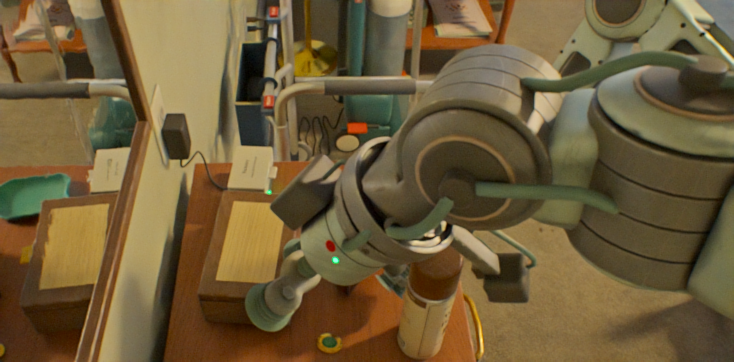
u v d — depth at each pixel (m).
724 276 0.236
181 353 0.924
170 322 0.957
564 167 0.255
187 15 1.241
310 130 2.490
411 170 0.279
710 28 0.733
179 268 1.022
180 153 1.018
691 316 1.968
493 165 0.254
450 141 0.258
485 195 0.257
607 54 0.765
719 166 0.219
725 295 0.239
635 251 0.252
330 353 0.926
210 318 0.945
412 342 0.895
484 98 0.252
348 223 0.323
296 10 3.047
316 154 2.403
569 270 2.073
